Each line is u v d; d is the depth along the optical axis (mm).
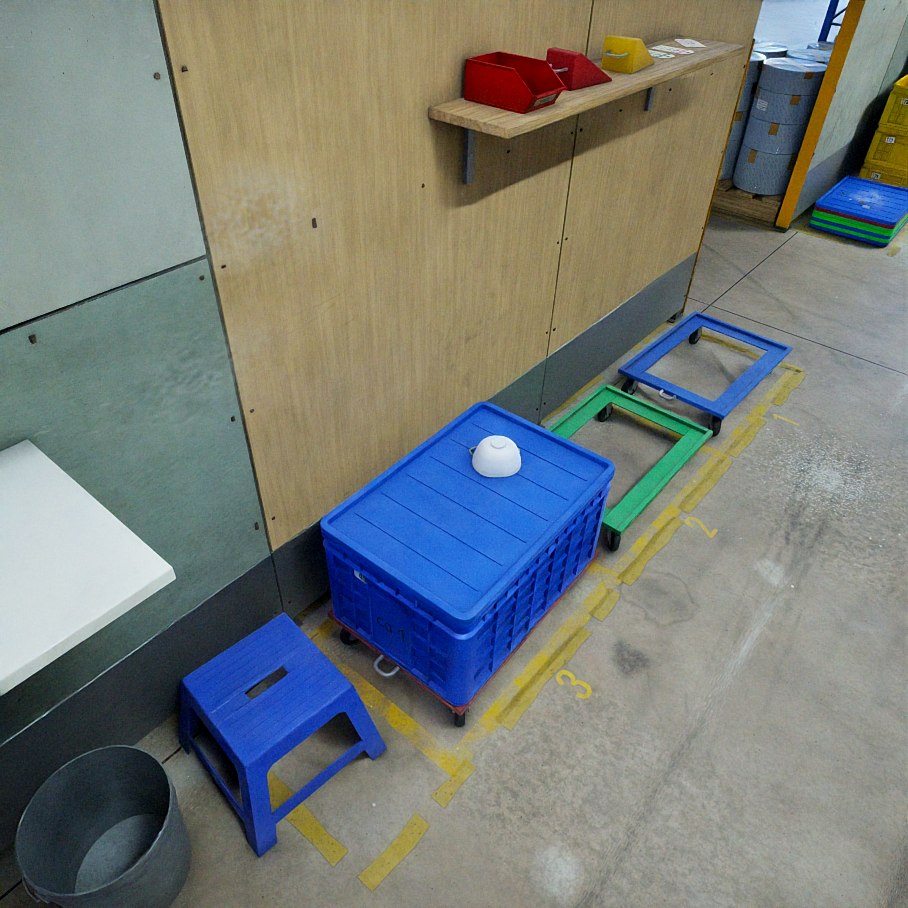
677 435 2525
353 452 1712
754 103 3845
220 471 1397
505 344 2057
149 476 1267
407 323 1655
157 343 1162
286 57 1118
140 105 978
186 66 1003
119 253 1046
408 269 1573
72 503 957
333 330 1472
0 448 1035
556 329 2271
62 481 990
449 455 1749
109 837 1453
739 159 4038
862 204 3942
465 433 1817
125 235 1041
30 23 840
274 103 1137
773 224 3992
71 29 875
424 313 1690
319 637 1839
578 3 1630
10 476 995
